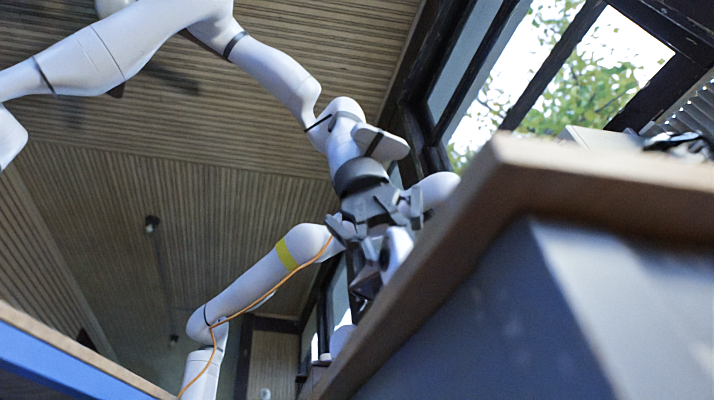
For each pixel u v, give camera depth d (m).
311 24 1.926
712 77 0.648
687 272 0.201
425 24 1.768
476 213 0.211
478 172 0.200
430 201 0.689
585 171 0.185
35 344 0.428
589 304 0.168
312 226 0.846
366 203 0.499
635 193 0.194
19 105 2.400
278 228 3.192
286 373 4.009
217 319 0.998
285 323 4.373
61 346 0.456
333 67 2.094
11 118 0.583
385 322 0.318
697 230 0.212
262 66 0.653
